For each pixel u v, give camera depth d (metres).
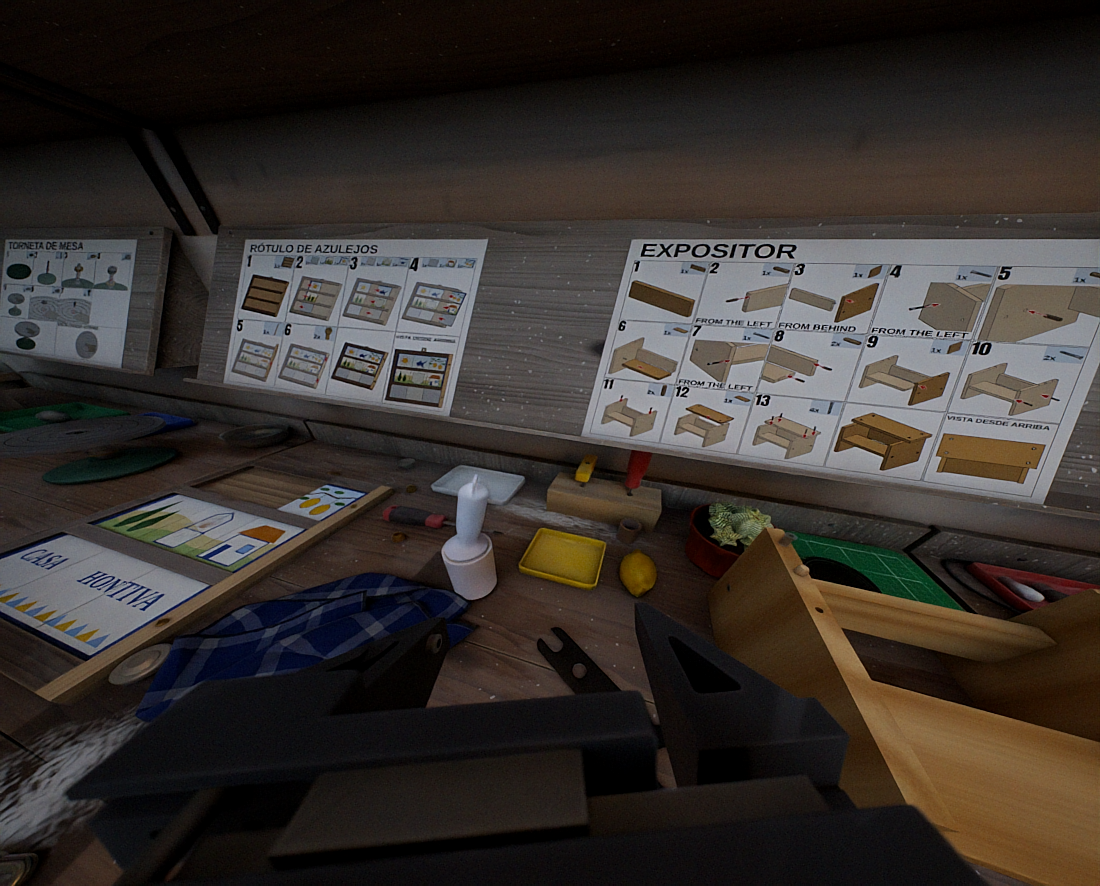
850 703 0.157
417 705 0.078
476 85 0.294
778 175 0.282
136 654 0.269
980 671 0.284
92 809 0.197
